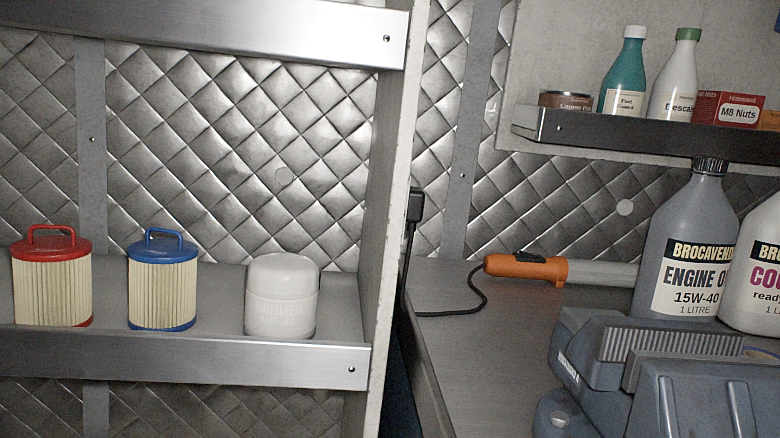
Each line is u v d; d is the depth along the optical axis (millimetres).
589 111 844
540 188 977
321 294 869
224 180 924
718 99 850
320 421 1057
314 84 898
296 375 630
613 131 810
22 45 847
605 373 430
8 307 718
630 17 900
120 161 902
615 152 955
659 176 991
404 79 559
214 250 953
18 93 863
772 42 931
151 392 1010
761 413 354
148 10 521
